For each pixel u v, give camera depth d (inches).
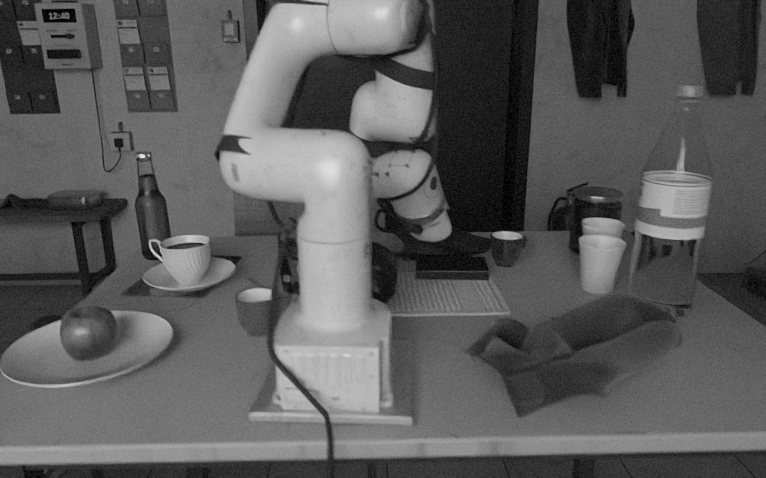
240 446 23.58
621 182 114.68
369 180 24.37
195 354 30.47
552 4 104.93
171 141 111.18
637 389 26.84
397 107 30.91
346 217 24.00
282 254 25.90
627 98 109.95
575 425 24.37
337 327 25.29
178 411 25.68
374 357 24.02
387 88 30.79
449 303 35.85
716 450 23.96
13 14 103.45
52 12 99.32
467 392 26.80
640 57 107.81
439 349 30.64
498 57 114.10
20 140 110.76
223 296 37.58
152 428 24.55
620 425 24.33
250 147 24.68
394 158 32.96
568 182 114.53
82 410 25.84
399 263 42.89
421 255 43.39
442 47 113.41
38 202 107.45
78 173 112.74
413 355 30.08
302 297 25.89
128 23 103.34
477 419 24.85
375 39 26.58
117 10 103.42
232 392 27.05
